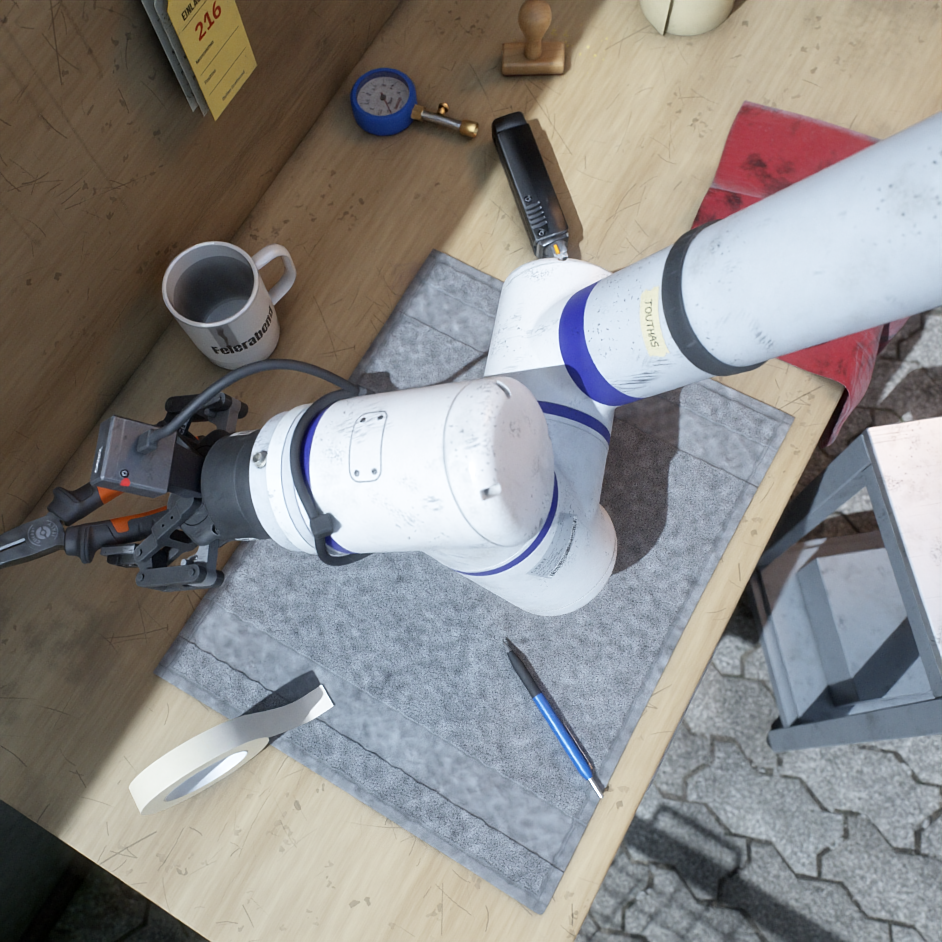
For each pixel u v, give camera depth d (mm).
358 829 726
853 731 1164
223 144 815
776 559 1481
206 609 783
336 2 870
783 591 1465
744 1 952
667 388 595
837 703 1392
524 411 533
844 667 1342
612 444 809
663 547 778
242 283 844
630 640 756
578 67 939
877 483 989
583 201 891
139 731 759
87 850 733
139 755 753
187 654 772
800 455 801
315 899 713
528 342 648
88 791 746
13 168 623
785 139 898
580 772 719
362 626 771
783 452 803
